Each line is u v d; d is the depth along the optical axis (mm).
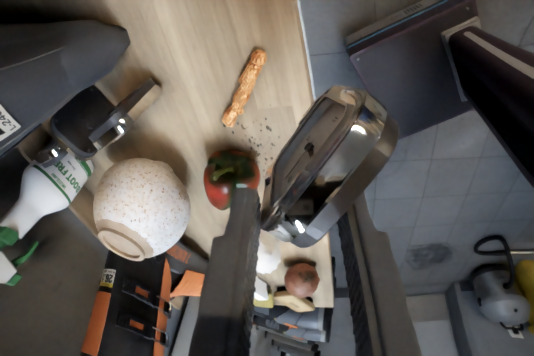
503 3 770
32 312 410
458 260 1930
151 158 434
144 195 329
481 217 1545
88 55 232
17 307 389
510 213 1474
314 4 922
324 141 112
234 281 93
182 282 521
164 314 449
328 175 105
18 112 182
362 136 100
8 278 307
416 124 934
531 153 434
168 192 353
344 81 1126
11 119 177
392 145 104
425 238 1779
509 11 782
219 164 361
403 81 833
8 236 311
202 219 530
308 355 1544
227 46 288
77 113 311
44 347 424
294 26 262
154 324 421
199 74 317
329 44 1025
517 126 452
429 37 711
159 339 415
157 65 315
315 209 110
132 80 334
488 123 637
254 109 341
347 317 2262
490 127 631
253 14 259
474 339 1807
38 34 225
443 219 1615
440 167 1338
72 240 516
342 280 2371
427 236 1760
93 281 558
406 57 775
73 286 500
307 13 952
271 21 262
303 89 312
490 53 517
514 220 1512
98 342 346
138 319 383
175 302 829
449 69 763
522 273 1794
